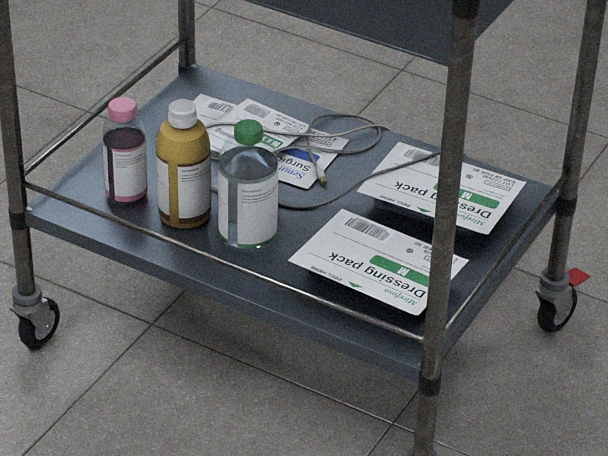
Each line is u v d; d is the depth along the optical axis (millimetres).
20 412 2429
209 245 2311
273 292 2241
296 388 2478
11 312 2590
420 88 3066
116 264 2680
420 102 3033
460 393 2477
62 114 2984
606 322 2600
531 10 3274
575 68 3126
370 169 2448
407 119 2993
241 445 2389
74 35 3175
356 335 2181
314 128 2521
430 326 2073
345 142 2491
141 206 2373
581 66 2273
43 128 2951
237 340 2553
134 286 2641
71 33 3180
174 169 2271
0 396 2453
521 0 3301
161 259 2287
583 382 2499
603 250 2731
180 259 2288
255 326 2577
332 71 3102
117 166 2327
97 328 2566
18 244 2392
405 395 2471
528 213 2378
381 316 2209
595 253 2724
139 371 2498
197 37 3179
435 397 2148
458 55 1831
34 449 2375
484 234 2341
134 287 2639
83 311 2595
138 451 2377
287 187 2412
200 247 2308
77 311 2594
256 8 3260
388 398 2466
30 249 2407
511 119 2999
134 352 2529
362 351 2170
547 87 3077
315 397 2465
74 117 2977
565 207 2413
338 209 2376
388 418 2435
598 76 3107
